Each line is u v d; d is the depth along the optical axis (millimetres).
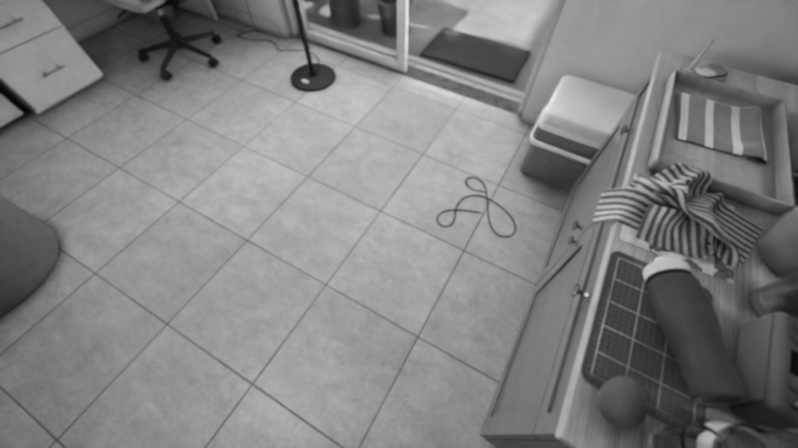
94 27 2472
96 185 1729
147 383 1235
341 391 1232
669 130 835
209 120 2008
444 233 1607
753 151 780
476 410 1206
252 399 1213
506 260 1535
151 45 2257
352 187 1750
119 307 1387
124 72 2249
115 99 2098
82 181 1741
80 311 1375
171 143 1900
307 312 1389
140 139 1913
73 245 1539
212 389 1228
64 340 1312
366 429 1169
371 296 1431
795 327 497
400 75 2284
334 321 1370
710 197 706
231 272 1480
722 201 713
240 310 1388
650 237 667
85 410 1185
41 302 1392
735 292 612
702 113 866
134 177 1761
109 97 2107
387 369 1275
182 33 2522
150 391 1221
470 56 2404
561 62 1694
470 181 1786
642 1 1368
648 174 764
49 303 1391
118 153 1852
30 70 1847
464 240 1588
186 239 1566
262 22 2506
